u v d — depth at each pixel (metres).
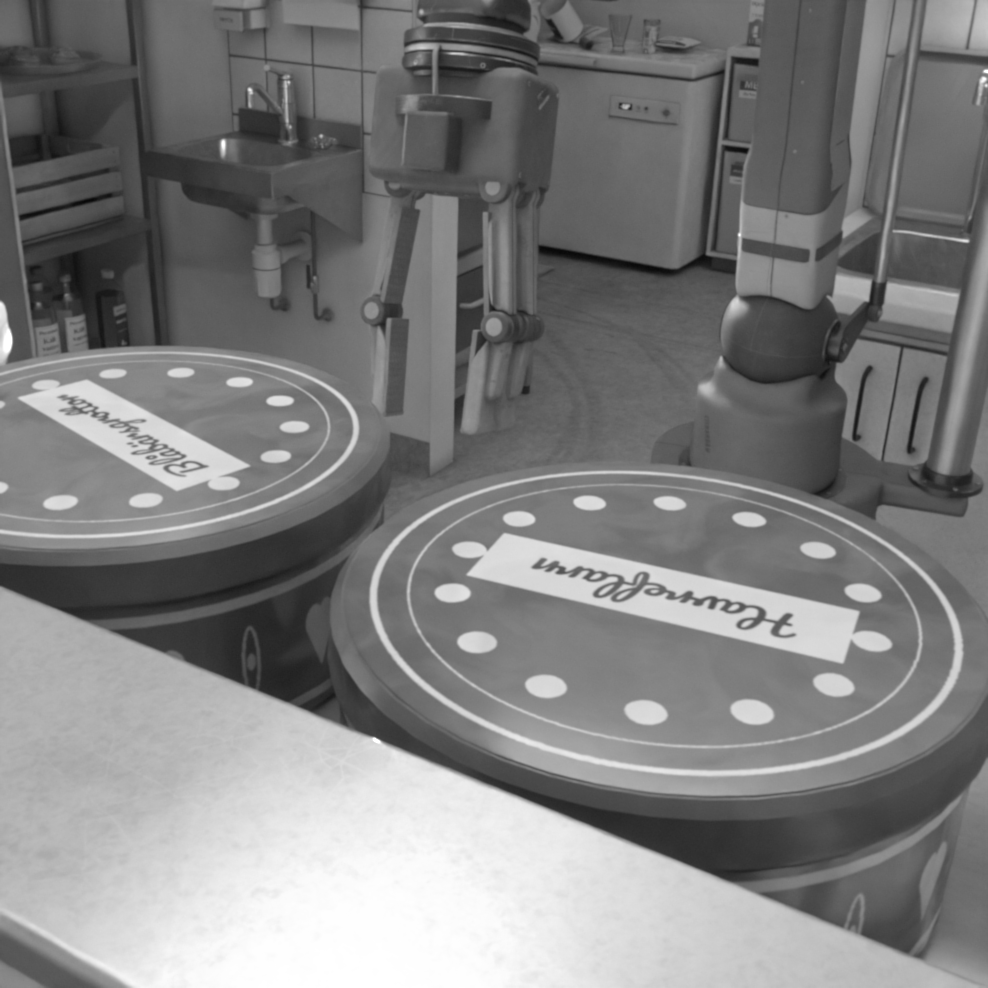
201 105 3.502
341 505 0.409
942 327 2.070
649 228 5.314
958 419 1.557
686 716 0.305
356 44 3.176
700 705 0.309
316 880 0.235
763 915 0.230
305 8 3.142
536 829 0.249
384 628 0.336
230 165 3.054
